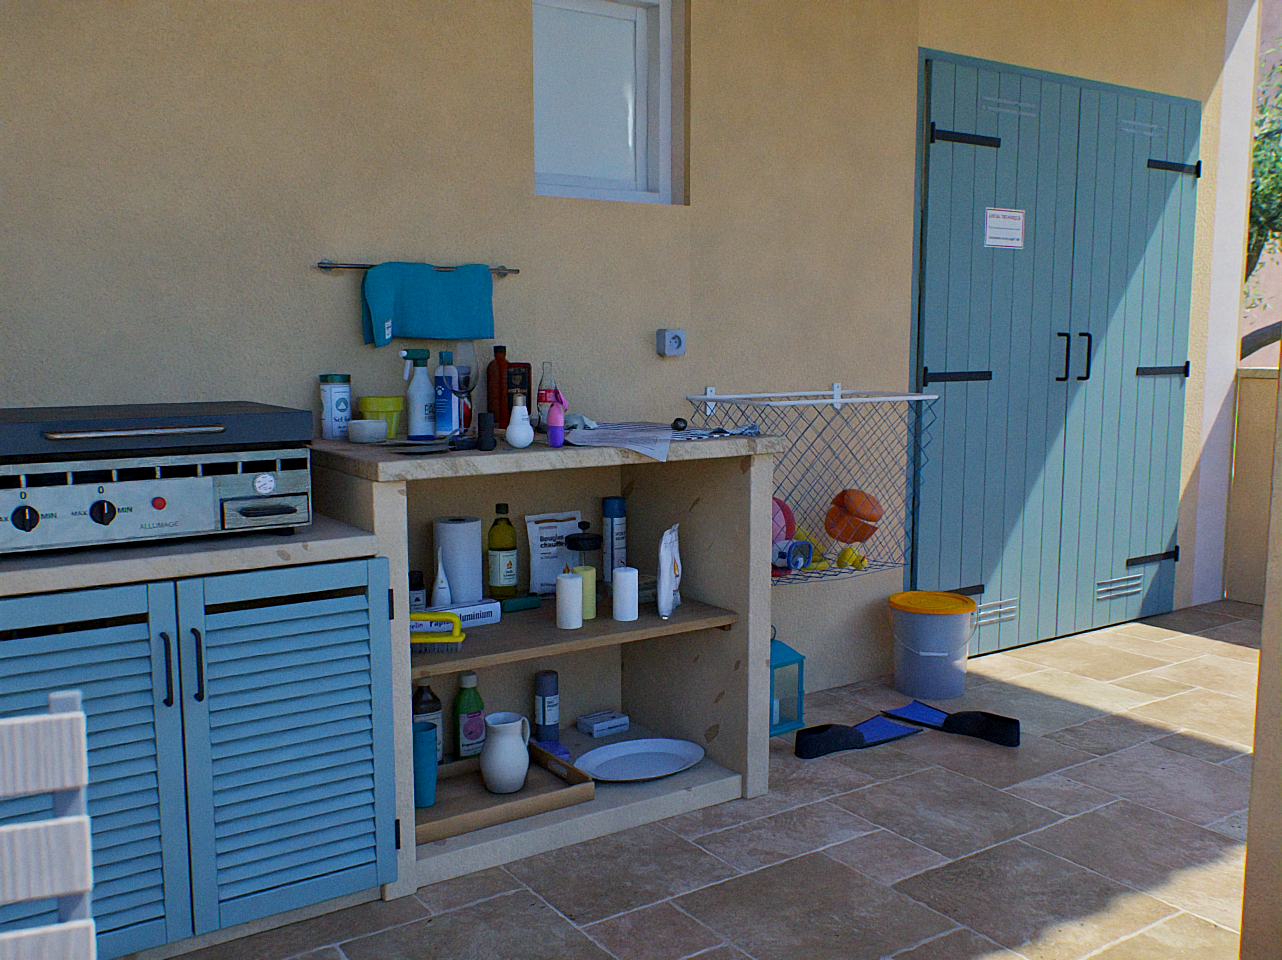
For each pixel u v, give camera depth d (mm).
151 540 2220
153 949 2173
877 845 2674
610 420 3271
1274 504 1813
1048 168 4156
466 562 2879
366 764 2336
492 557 3006
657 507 3165
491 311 2970
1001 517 4211
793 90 3512
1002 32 3992
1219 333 4919
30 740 912
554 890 2459
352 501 2395
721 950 2220
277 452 2221
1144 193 4484
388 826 2366
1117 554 4630
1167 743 3339
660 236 3300
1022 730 3450
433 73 2877
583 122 3307
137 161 2526
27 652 1963
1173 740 3364
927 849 2654
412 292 2835
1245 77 4830
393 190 2852
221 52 2598
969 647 4188
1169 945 2237
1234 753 3260
